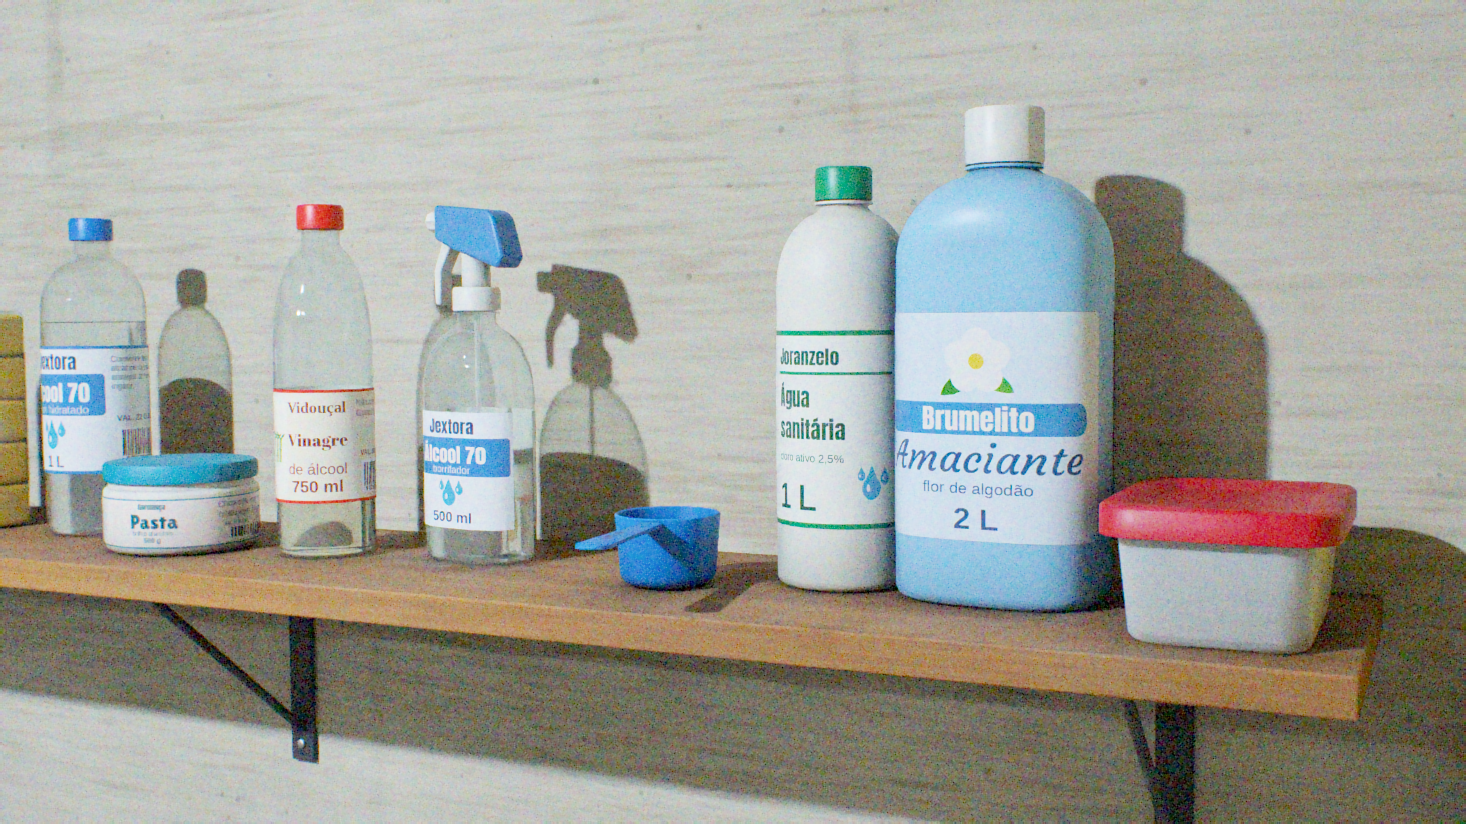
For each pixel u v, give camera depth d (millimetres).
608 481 1142
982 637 799
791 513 939
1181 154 949
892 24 1025
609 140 1124
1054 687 770
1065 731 1003
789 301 932
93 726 1394
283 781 1299
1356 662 736
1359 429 914
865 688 1062
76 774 1407
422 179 1199
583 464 1151
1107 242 870
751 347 1084
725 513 1101
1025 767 1016
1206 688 737
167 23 1304
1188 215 949
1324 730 933
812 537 929
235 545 1117
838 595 923
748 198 1078
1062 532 853
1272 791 948
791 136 1061
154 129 1318
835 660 821
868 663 813
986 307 859
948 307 871
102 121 1344
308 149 1246
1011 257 851
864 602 900
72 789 1411
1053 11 978
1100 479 868
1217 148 940
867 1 1032
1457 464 892
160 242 1323
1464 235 883
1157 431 965
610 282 1131
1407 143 893
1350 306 912
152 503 1085
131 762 1376
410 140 1202
